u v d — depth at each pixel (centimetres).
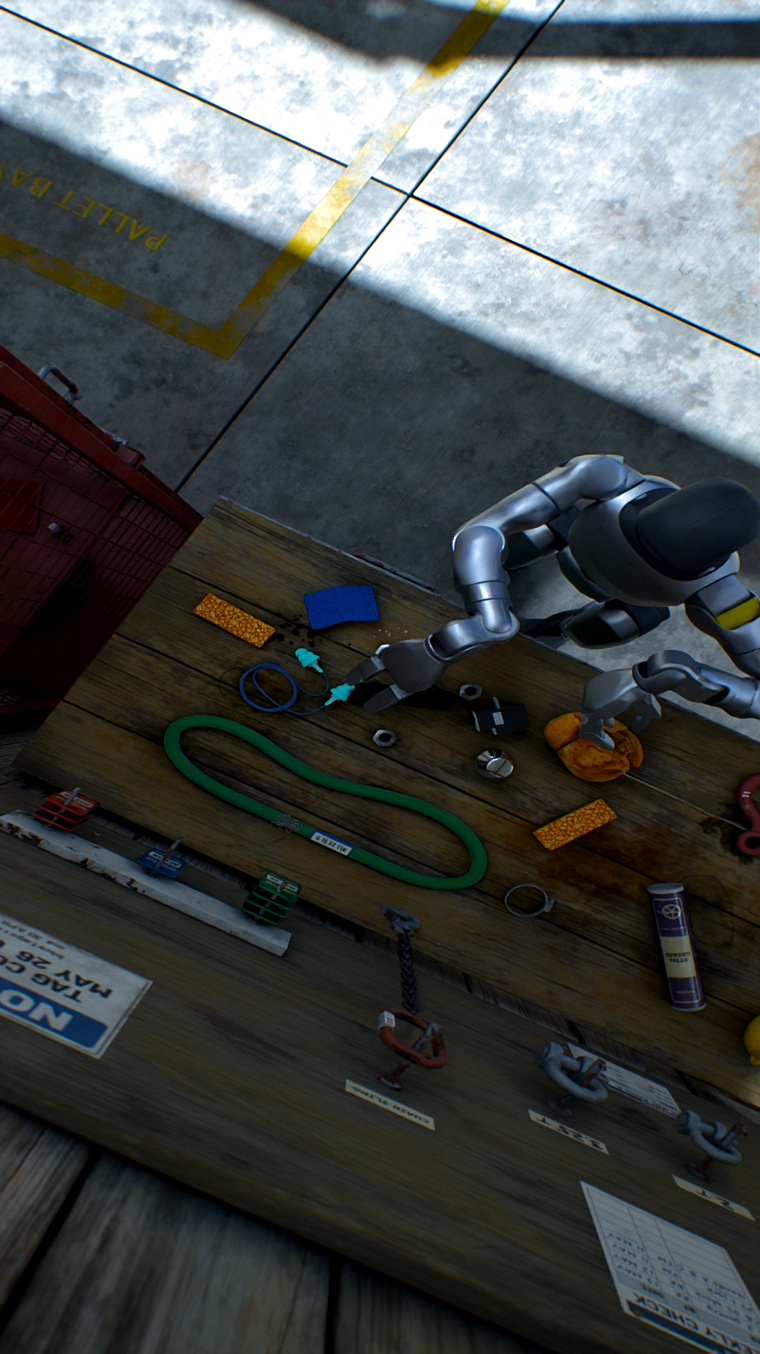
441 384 251.5
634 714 163.1
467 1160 94.4
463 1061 120.0
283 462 252.2
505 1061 126.8
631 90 249.4
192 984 106.2
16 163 250.9
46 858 124.4
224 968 114.9
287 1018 108.7
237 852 164.1
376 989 131.9
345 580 162.9
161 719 163.6
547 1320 74.4
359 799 163.7
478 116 249.8
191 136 250.4
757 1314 89.9
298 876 164.1
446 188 250.3
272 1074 93.8
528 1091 119.9
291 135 250.2
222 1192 74.2
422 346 251.3
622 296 250.6
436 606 162.9
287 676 162.2
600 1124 119.9
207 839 164.0
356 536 252.5
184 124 250.4
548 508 140.4
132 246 251.2
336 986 126.0
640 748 158.3
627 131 249.6
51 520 175.0
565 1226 90.2
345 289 251.1
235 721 163.6
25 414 117.6
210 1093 85.0
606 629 184.2
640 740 163.2
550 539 182.1
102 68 250.2
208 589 163.1
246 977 115.2
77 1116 74.2
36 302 251.7
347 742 163.5
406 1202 81.8
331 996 121.6
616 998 164.2
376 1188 81.9
